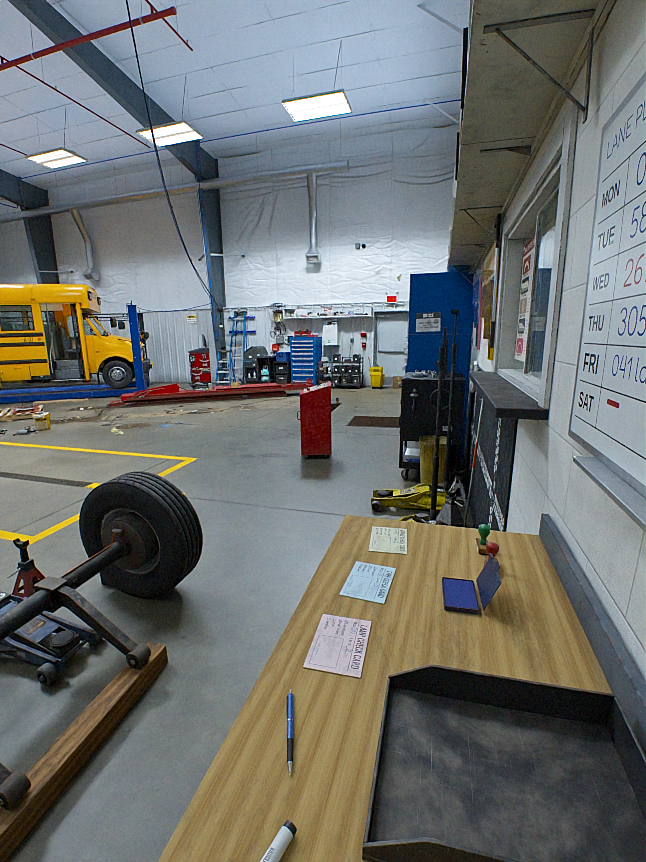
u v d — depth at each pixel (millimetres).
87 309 10610
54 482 4358
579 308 1021
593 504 867
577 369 964
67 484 4294
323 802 504
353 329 11906
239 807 499
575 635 784
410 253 11151
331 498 3839
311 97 7617
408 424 4068
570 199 1119
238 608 2290
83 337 10265
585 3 860
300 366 11839
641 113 666
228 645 2010
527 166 1688
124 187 13101
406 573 1011
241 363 13147
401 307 11379
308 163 11313
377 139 10703
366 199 11140
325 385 4964
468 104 1290
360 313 11466
